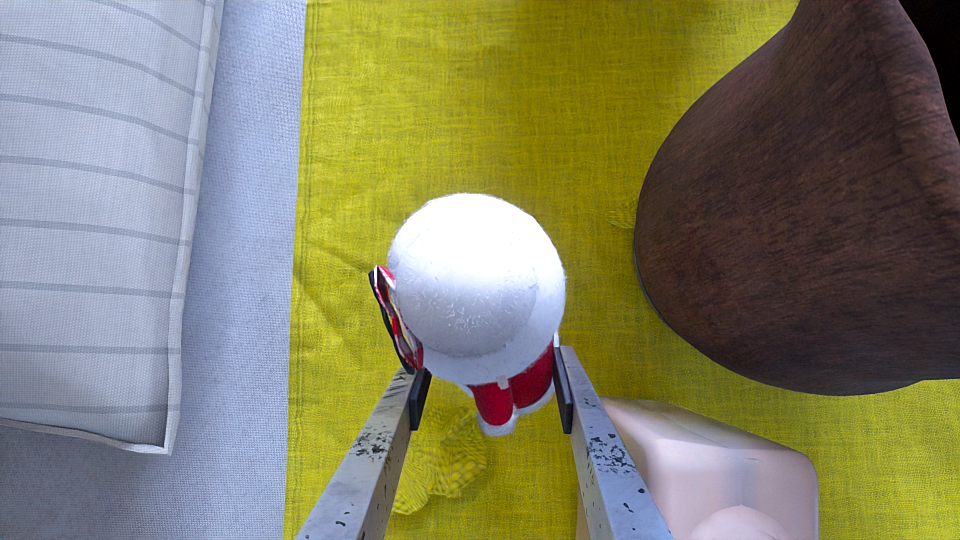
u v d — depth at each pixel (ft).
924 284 0.292
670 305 0.608
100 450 0.836
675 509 0.378
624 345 0.818
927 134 0.258
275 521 0.802
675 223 0.534
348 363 0.836
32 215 0.611
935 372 0.383
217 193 0.903
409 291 0.239
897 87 0.265
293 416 0.826
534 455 0.797
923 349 0.347
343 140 0.905
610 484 0.306
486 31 0.927
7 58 0.611
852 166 0.300
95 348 0.634
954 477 0.760
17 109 0.609
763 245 0.409
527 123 0.892
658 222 0.574
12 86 0.610
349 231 0.875
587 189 0.866
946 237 0.261
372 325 0.845
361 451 0.335
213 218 0.896
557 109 0.894
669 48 0.903
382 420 0.372
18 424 0.672
